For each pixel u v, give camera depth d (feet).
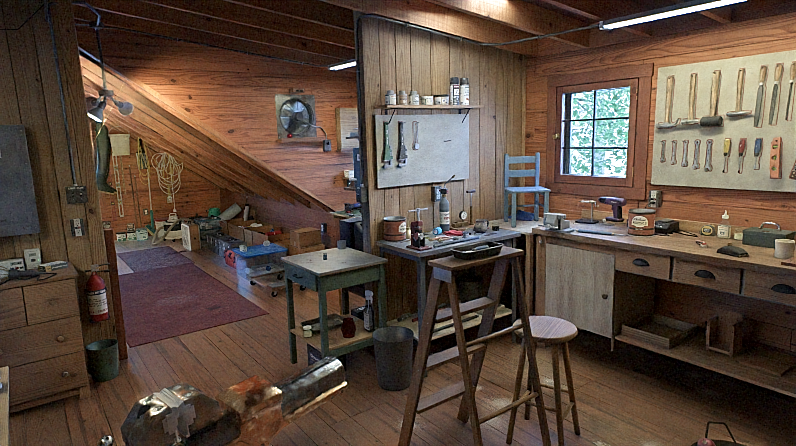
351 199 19.994
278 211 24.458
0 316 9.912
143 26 13.899
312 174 18.883
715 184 10.836
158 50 15.461
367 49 11.339
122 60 14.952
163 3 11.341
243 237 23.847
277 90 17.737
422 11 11.643
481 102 13.549
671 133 11.409
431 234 12.635
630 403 10.072
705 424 9.345
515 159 13.730
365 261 11.249
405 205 12.464
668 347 10.413
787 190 9.882
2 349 9.994
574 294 11.751
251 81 17.179
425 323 7.837
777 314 10.360
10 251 11.006
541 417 8.014
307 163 18.714
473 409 7.209
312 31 13.433
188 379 11.648
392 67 11.778
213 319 15.356
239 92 16.988
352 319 12.449
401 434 8.764
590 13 10.260
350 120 19.146
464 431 9.276
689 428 9.230
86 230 11.749
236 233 24.584
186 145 21.463
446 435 9.171
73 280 10.520
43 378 10.433
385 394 10.652
